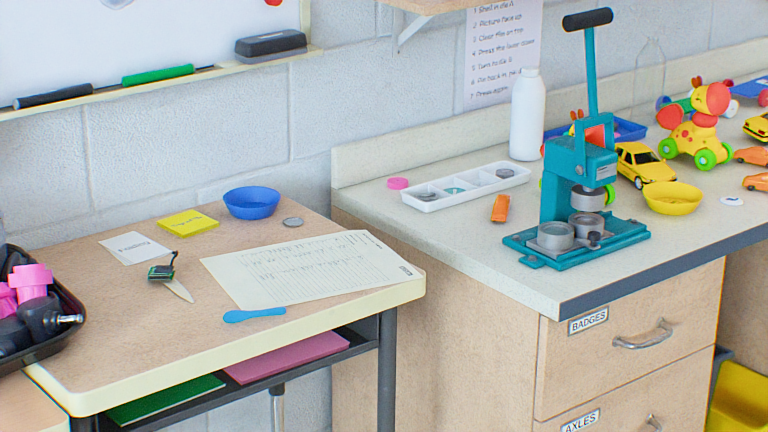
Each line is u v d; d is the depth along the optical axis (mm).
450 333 2263
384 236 2350
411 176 2505
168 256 2091
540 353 2088
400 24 2448
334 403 2628
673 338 2294
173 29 2135
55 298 1782
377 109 2488
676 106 2593
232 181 2327
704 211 2362
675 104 2597
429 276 2271
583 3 2756
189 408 1902
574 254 2144
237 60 2212
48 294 1878
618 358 2208
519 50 2677
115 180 2174
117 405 1922
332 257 2092
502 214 2289
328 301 1951
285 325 1885
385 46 2450
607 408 2235
